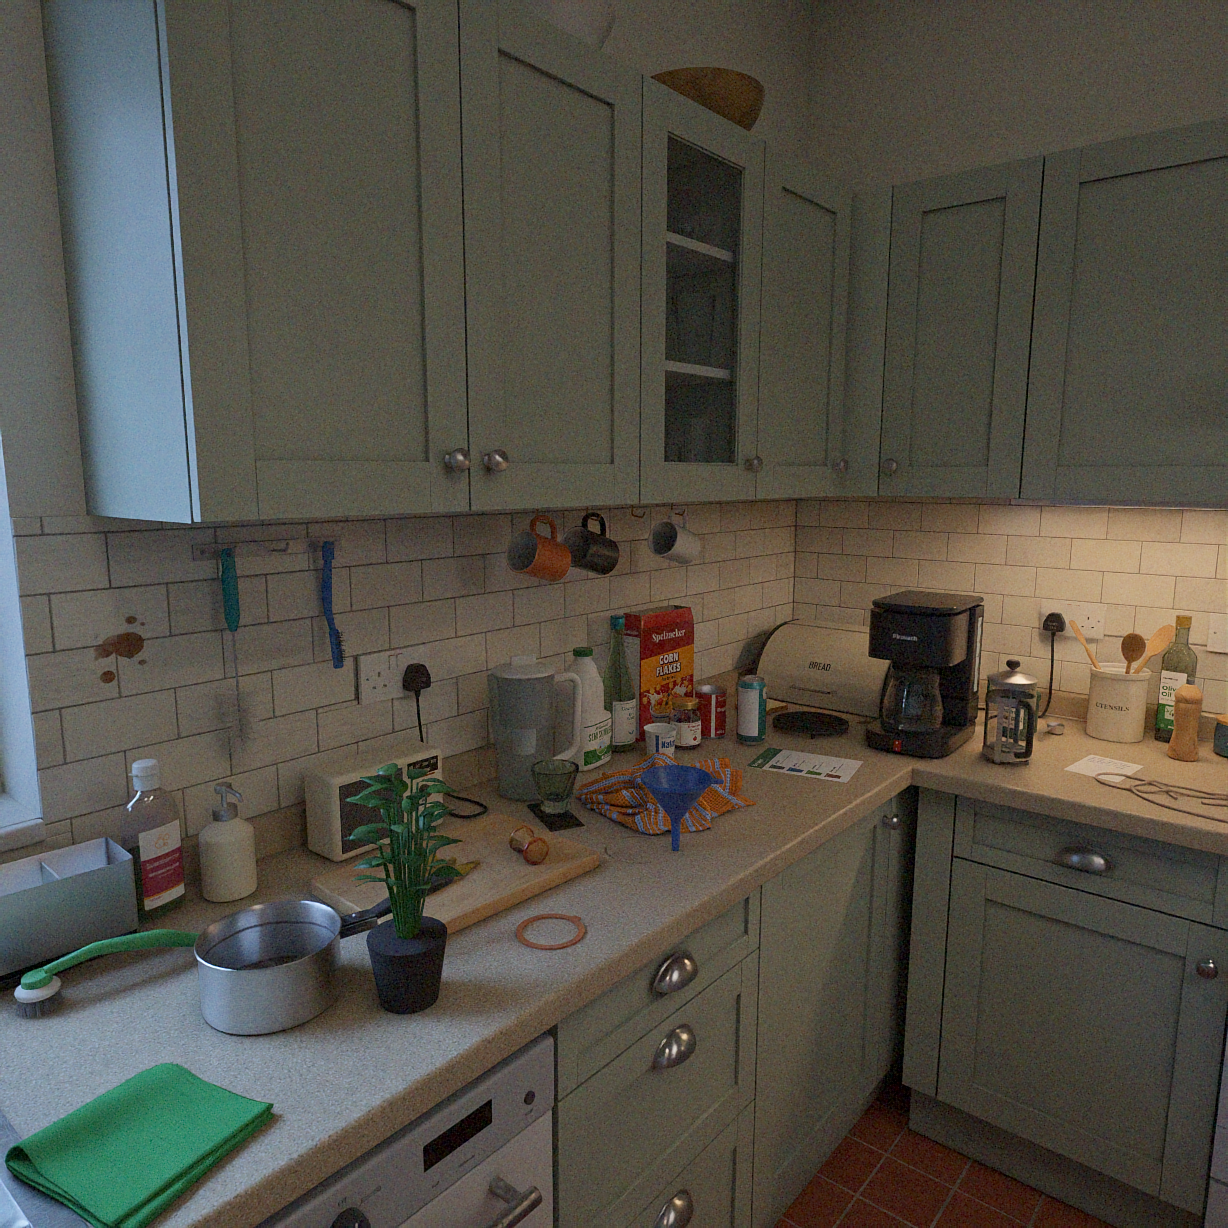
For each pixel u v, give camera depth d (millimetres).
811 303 2035
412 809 988
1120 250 1825
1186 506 1844
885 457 2182
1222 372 1741
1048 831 1772
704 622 2384
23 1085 903
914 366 2119
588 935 1197
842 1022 1863
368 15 1116
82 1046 964
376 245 1158
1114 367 1856
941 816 1900
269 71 1028
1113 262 1835
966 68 2256
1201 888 1615
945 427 2090
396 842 1009
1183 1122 1673
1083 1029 1775
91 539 1214
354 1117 860
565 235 1417
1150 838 1615
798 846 1515
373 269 1158
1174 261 1769
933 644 1894
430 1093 925
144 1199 748
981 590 2380
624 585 2107
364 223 1142
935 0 2283
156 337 1023
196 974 1103
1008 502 2310
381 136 1147
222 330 1009
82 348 1157
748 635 2564
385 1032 990
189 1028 996
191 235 973
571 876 1359
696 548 1963
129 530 1253
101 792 1258
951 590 2432
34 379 1151
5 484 1140
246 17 1002
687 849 1470
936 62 2300
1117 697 2043
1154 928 1665
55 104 1120
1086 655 2236
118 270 1064
